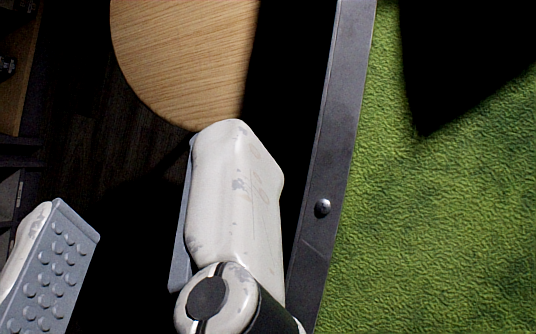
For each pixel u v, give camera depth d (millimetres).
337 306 166
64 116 1548
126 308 1295
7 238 1469
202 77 500
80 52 1555
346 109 176
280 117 452
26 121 1552
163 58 531
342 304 165
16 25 1562
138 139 1367
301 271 175
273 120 455
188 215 73
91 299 1369
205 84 497
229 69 484
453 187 152
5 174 1519
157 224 1285
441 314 146
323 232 173
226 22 495
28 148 1624
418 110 163
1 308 84
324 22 437
